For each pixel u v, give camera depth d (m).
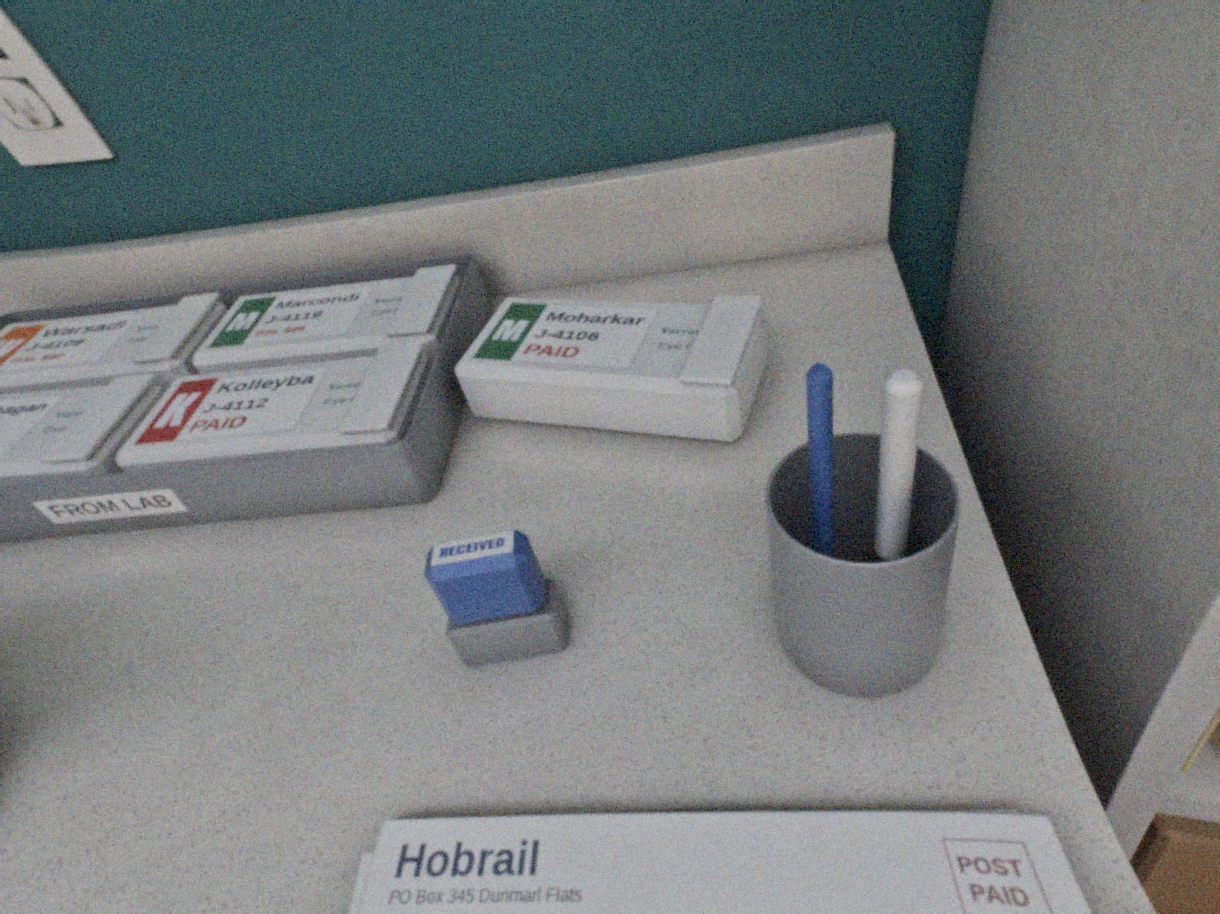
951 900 0.257
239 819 0.346
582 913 0.274
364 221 0.599
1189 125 0.295
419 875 0.294
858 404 0.456
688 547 0.404
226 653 0.415
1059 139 0.395
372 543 0.453
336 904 0.312
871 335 0.500
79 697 0.415
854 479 0.332
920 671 0.323
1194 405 0.298
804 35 0.505
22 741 0.403
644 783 0.320
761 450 0.445
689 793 0.314
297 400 0.487
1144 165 0.321
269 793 0.352
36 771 0.388
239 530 0.485
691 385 0.431
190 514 0.488
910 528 0.333
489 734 0.350
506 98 0.548
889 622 0.290
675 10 0.502
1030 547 0.482
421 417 0.458
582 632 0.379
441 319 0.535
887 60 0.512
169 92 0.569
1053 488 0.436
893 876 0.264
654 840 0.286
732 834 0.282
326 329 0.545
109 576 0.478
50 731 0.403
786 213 0.565
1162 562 0.330
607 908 0.273
